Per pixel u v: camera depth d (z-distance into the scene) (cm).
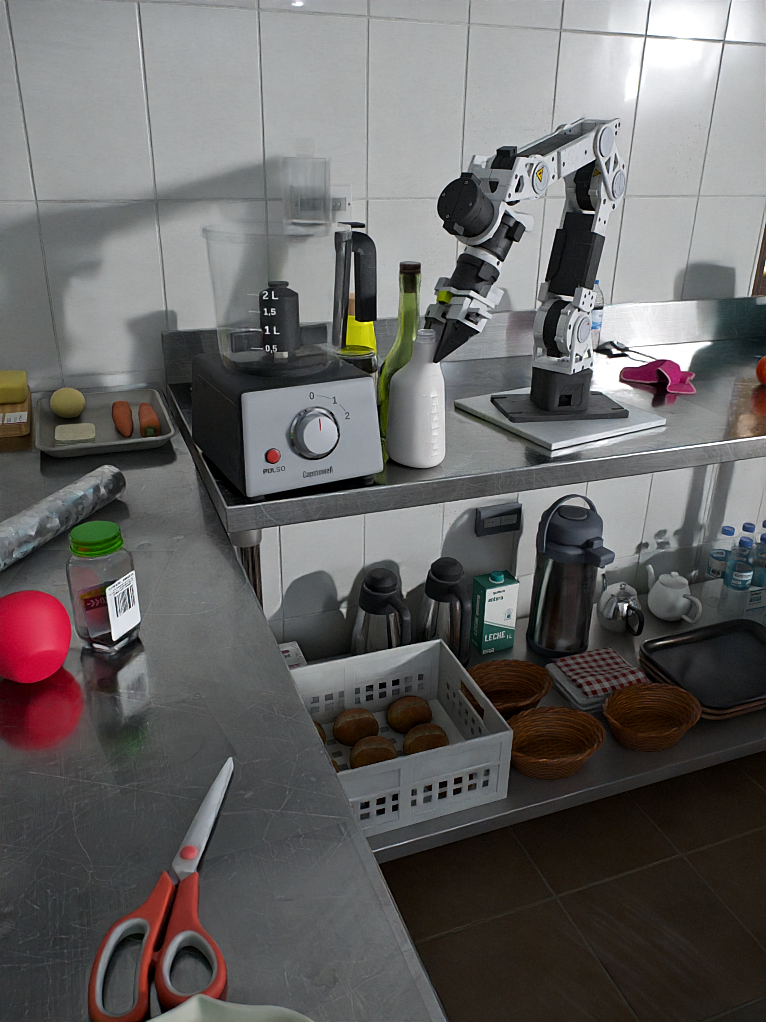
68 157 139.4
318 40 146.0
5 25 129.2
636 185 179.9
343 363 116.0
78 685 72.0
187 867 53.5
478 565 206.2
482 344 177.5
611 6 162.3
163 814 58.7
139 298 152.4
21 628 68.7
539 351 183.3
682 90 174.9
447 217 106.1
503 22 156.2
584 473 125.6
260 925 50.6
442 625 186.1
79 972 47.6
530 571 213.1
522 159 107.7
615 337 189.1
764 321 203.0
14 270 143.3
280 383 106.2
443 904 157.6
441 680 178.0
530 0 156.3
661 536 225.0
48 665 70.5
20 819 58.0
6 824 57.5
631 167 177.8
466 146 163.1
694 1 168.0
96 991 45.3
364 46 149.1
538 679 182.4
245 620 82.0
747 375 170.7
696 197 186.7
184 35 138.4
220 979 46.3
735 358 183.7
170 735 66.3
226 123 146.0
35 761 63.3
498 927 153.3
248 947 49.2
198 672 74.0
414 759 143.1
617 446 130.1
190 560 93.2
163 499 108.3
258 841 56.6
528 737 169.2
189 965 48.1
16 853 55.3
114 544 73.0
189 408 143.7
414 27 150.9
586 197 129.2
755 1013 139.1
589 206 130.6
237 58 142.6
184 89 141.6
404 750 163.4
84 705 69.5
